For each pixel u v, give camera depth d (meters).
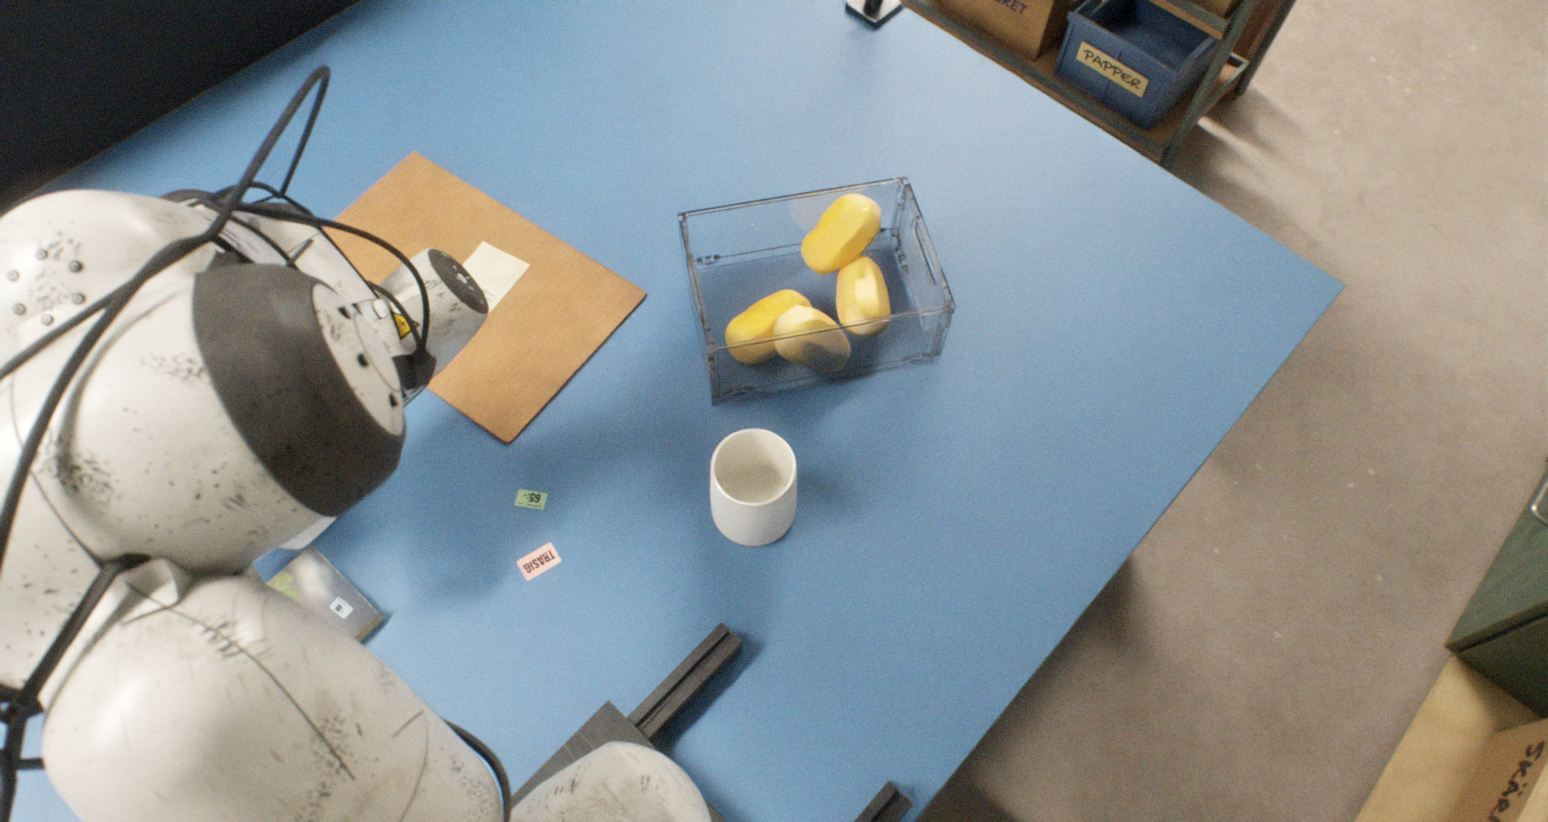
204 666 0.329
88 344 0.342
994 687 0.981
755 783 0.934
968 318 1.186
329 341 0.365
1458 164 2.374
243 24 1.313
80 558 0.340
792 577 1.029
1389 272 2.215
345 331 0.375
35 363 0.349
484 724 0.952
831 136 1.318
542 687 0.970
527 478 1.074
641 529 1.050
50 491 0.332
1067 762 1.701
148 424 0.338
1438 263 2.231
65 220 0.402
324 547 1.032
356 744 0.366
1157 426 1.124
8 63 1.132
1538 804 1.208
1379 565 1.884
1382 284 2.198
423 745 0.403
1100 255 1.236
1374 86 2.492
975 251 1.234
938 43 1.407
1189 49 2.278
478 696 0.965
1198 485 1.954
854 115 1.337
